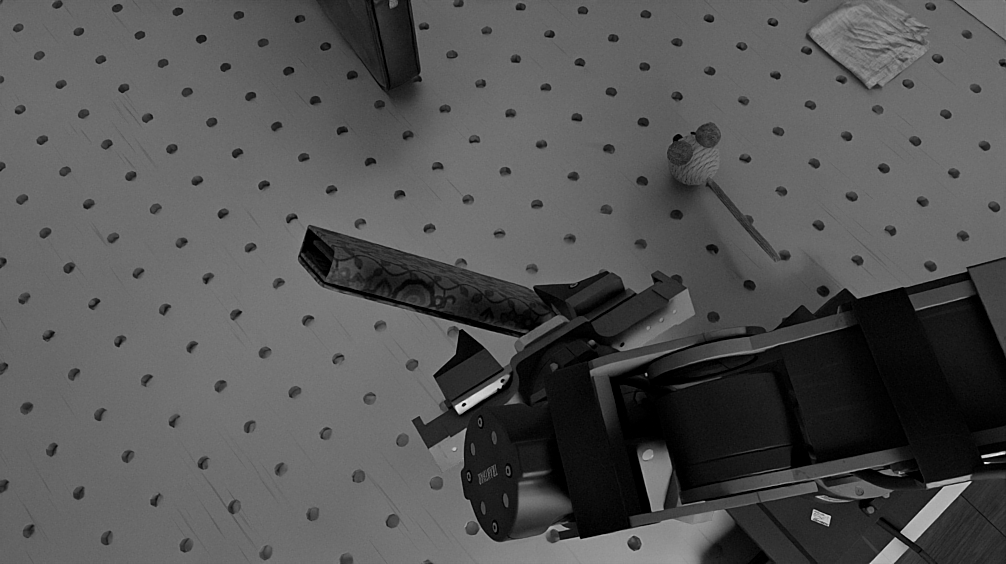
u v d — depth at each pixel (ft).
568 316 1.656
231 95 2.782
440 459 1.459
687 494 1.034
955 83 2.746
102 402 2.395
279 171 2.669
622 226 2.572
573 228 2.573
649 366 1.109
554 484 1.104
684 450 1.036
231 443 2.343
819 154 2.654
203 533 2.253
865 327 0.981
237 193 2.642
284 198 2.632
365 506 2.271
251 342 2.454
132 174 2.701
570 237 2.595
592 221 2.581
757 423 0.998
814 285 2.487
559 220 2.584
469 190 2.630
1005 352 0.919
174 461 2.327
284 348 2.445
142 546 2.243
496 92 2.766
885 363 0.959
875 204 2.584
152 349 2.452
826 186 2.611
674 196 2.608
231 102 2.772
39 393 2.409
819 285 2.487
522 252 2.546
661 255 2.533
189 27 2.892
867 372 0.982
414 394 2.385
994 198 2.584
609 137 2.693
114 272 2.547
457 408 1.476
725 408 1.009
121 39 2.878
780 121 2.703
